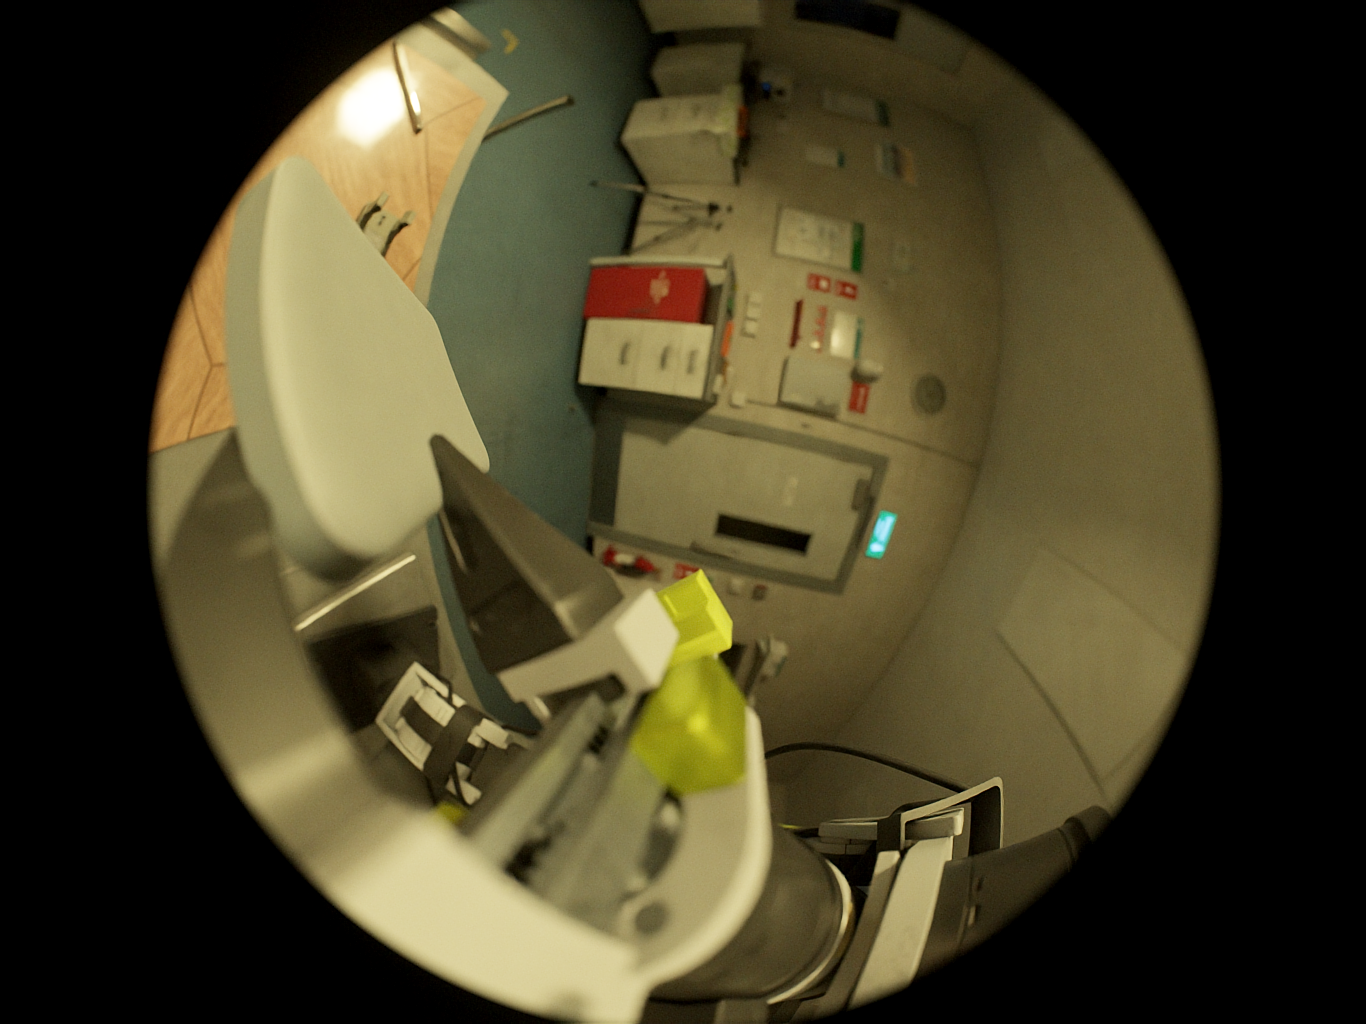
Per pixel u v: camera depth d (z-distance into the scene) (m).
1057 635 0.627
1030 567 0.954
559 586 0.057
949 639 1.511
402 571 0.230
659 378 1.589
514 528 0.060
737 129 0.979
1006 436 1.305
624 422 2.130
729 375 1.820
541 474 1.688
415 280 0.175
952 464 1.655
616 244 1.684
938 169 0.953
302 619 0.109
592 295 1.567
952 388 1.525
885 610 2.045
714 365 1.476
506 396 1.250
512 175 0.705
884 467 1.789
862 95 0.810
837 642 2.211
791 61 0.734
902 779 1.241
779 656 2.145
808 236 1.490
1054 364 0.803
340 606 0.151
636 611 0.060
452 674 0.303
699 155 1.195
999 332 1.276
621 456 2.203
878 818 0.070
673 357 1.542
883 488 1.835
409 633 0.229
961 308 1.336
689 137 1.027
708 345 1.486
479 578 0.055
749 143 1.271
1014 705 0.723
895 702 1.826
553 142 0.757
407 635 0.226
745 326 1.746
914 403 1.608
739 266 1.667
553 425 1.694
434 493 0.054
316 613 0.124
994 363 1.362
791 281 1.623
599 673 0.051
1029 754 0.454
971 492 1.654
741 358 1.842
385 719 0.135
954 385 1.515
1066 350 0.682
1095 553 0.516
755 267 1.647
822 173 1.287
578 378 1.762
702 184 1.513
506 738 0.169
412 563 0.244
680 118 0.944
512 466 1.417
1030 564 0.958
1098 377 0.482
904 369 1.596
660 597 0.097
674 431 2.069
